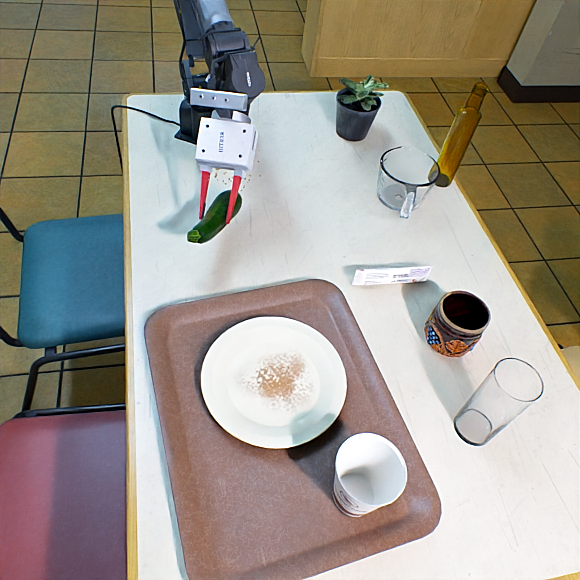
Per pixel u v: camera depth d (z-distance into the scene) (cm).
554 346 94.3
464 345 85.5
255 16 323.5
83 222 142.1
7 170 215.9
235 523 70.0
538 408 86.0
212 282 95.4
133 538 68.0
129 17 306.2
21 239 140.3
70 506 97.8
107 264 134.1
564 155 263.6
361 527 71.3
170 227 102.9
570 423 84.9
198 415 78.9
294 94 137.1
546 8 260.8
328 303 94.1
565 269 213.1
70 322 122.1
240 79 85.8
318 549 68.7
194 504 70.3
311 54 279.9
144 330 85.0
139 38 292.6
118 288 129.7
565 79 284.8
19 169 217.0
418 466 75.5
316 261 101.2
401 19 269.5
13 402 154.9
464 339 84.5
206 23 91.9
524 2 273.7
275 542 69.0
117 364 166.2
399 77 295.3
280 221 107.1
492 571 69.9
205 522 69.7
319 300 94.7
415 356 89.8
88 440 105.4
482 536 72.5
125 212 104.3
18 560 91.4
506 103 289.3
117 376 163.4
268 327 87.9
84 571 91.4
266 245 102.5
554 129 277.7
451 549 71.1
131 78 267.2
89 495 99.3
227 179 113.5
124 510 98.2
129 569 65.9
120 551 93.9
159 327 86.4
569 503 76.7
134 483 72.2
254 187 112.8
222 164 93.7
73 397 157.7
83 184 215.5
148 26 302.0
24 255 133.2
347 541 69.5
